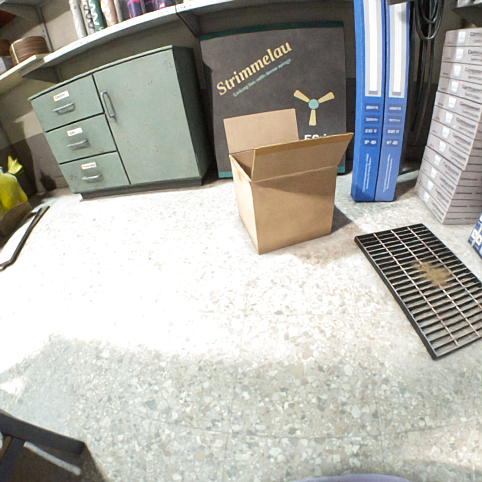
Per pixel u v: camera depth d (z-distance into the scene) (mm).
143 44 1038
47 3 853
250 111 1089
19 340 616
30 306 734
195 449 387
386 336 518
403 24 569
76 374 527
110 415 445
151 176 1217
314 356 516
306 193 710
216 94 1065
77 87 924
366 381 447
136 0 732
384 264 674
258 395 465
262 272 747
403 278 632
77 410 451
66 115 1018
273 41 903
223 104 1087
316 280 692
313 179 686
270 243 793
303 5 842
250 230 842
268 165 590
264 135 830
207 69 1005
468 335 461
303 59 928
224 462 364
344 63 906
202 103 1207
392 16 563
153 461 369
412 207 906
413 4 539
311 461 346
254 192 664
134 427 425
